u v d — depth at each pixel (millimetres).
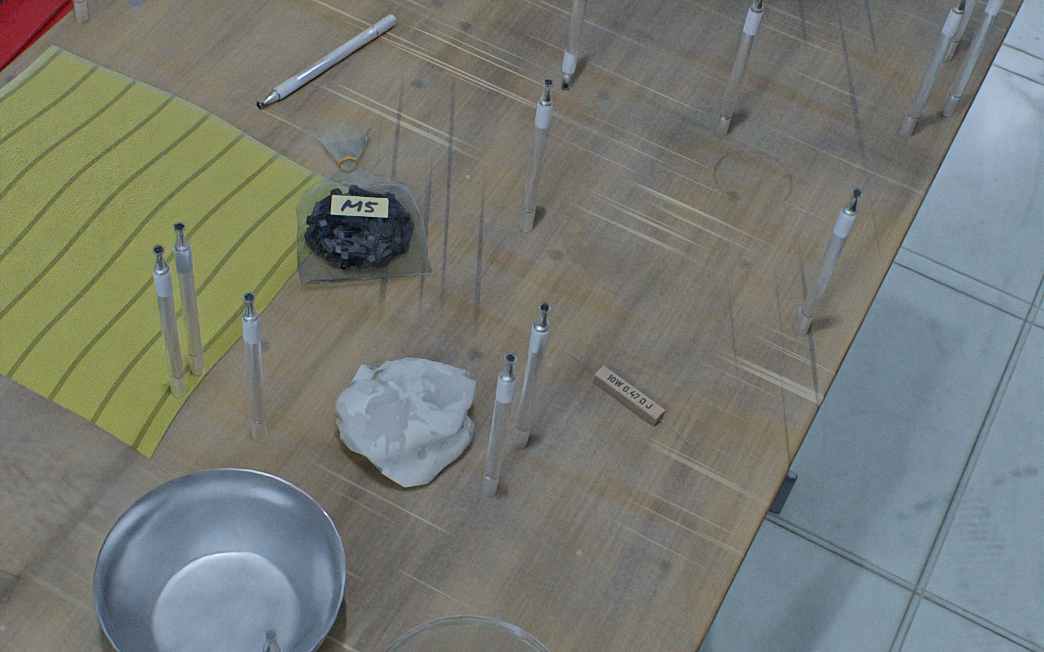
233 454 913
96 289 978
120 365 943
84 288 977
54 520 875
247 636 841
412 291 1001
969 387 2059
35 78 1086
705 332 1003
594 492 920
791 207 1079
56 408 921
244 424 927
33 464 896
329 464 915
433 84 1121
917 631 1826
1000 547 1908
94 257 993
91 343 951
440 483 914
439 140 1087
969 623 1839
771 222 1068
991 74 2451
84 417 917
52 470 895
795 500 1923
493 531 897
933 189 2281
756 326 1010
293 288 994
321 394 945
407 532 892
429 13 1168
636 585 884
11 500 881
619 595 879
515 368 971
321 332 974
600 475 928
